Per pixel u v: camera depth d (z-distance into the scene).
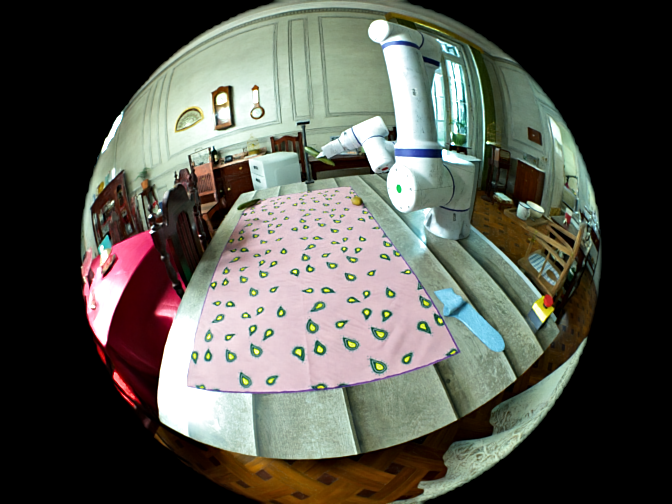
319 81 2.335
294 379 0.374
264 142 2.736
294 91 2.370
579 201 1.339
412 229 0.821
